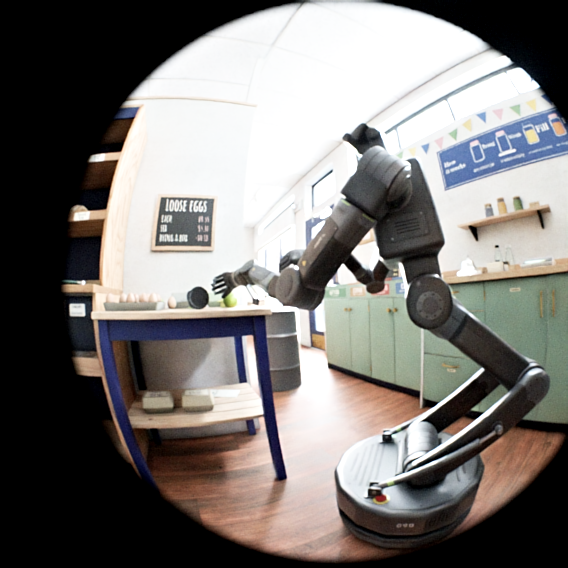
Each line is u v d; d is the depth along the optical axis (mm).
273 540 456
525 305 990
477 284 1243
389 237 562
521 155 1314
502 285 1109
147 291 1080
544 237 1264
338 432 1331
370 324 2176
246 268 789
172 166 1170
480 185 1686
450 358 1382
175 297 986
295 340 2233
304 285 551
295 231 4645
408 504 444
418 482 502
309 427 1404
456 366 1314
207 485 702
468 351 536
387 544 402
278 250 5961
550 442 676
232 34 1139
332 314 2693
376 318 2111
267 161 3662
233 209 1404
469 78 1576
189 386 1161
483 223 1628
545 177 1183
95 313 515
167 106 1097
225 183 1377
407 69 1782
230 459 960
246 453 1044
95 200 842
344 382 2297
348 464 685
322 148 3444
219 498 636
